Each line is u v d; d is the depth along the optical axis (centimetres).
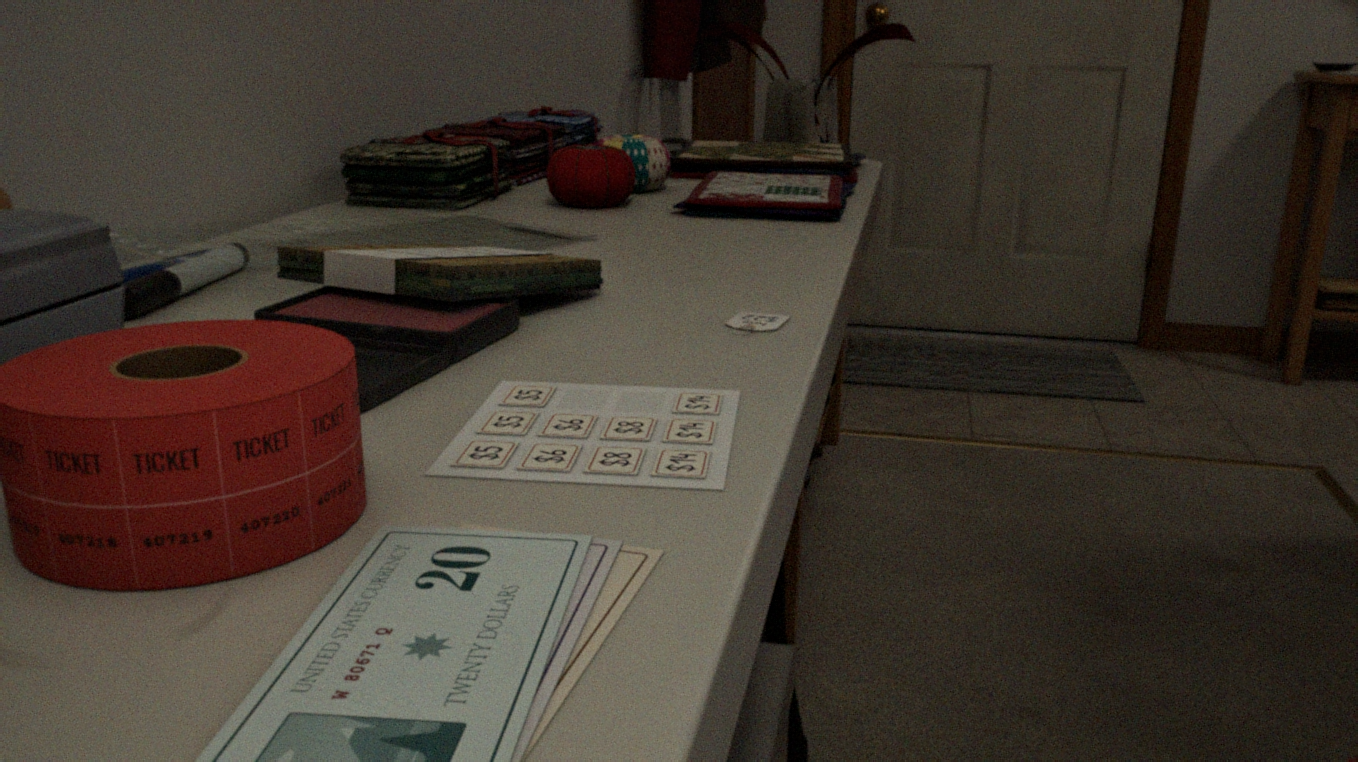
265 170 91.1
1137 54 315.7
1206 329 332.6
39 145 67.6
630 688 27.5
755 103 340.8
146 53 76.2
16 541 33.1
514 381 50.3
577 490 39.0
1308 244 294.5
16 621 30.2
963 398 290.9
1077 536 213.4
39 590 31.8
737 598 32.1
